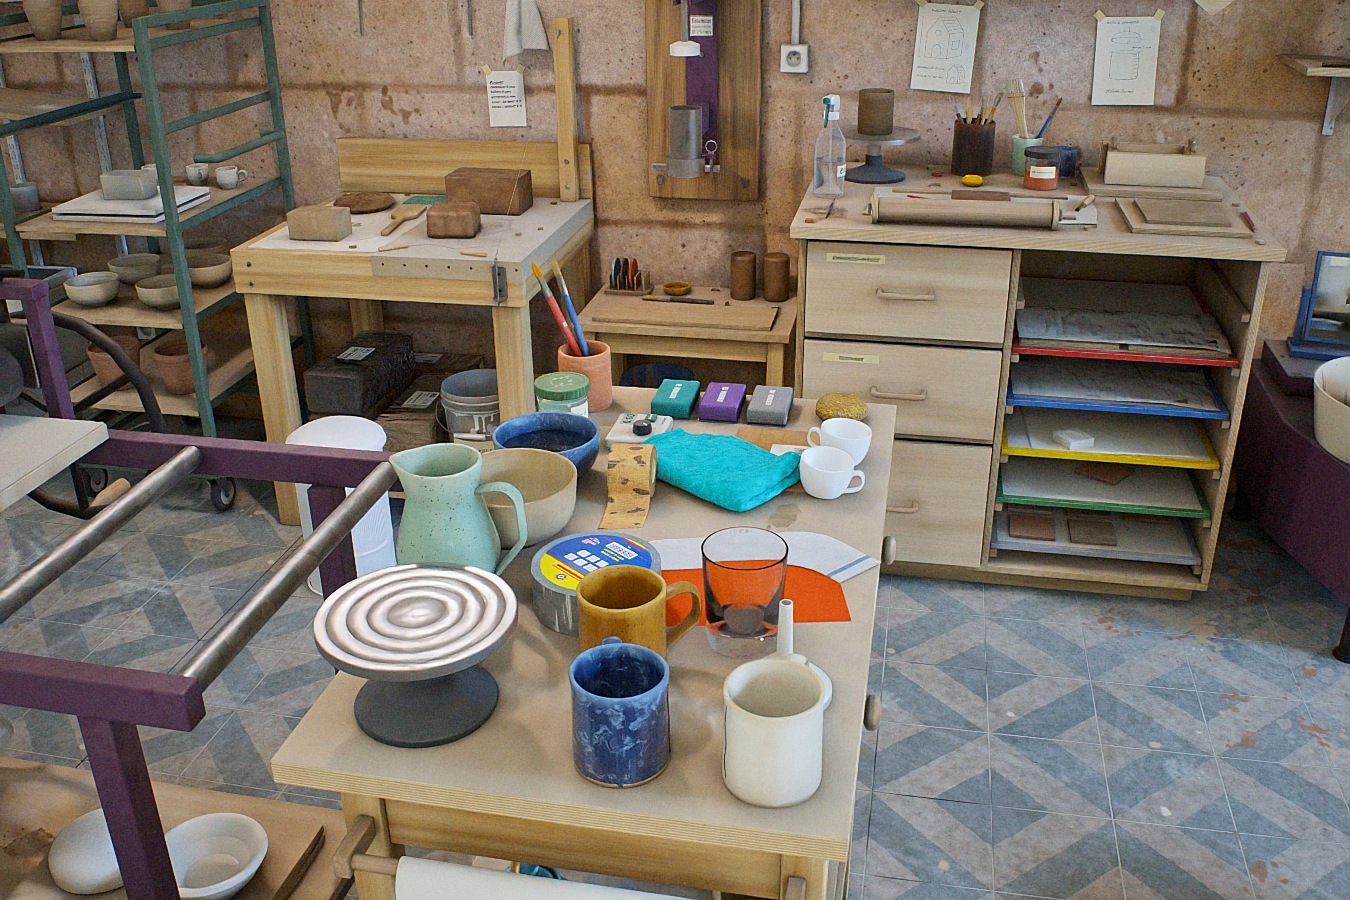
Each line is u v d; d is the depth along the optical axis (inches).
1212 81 116.29
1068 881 81.31
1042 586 115.33
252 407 154.28
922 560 114.01
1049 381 110.09
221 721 98.28
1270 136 117.17
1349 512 99.63
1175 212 102.66
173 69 137.58
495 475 57.24
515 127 132.34
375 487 63.68
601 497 59.36
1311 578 116.17
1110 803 88.21
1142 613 111.18
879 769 92.19
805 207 108.21
